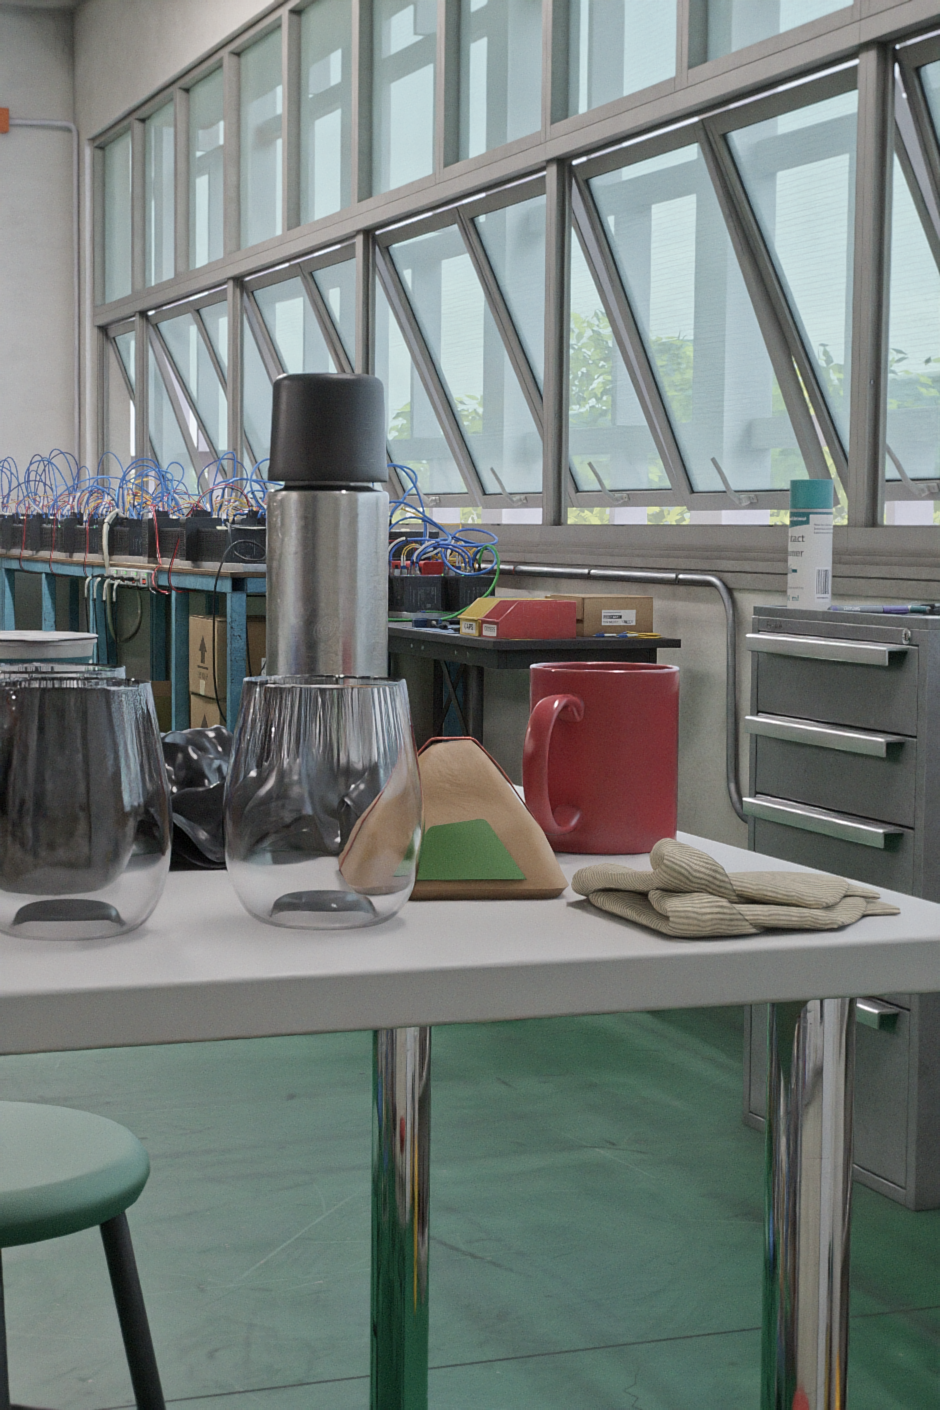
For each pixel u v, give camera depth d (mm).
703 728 4829
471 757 1118
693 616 4863
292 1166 3381
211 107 10266
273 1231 3069
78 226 10557
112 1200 1698
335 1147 3486
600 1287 2856
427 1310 1611
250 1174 3337
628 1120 3664
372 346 7033
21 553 8402
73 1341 2651
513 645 4650
